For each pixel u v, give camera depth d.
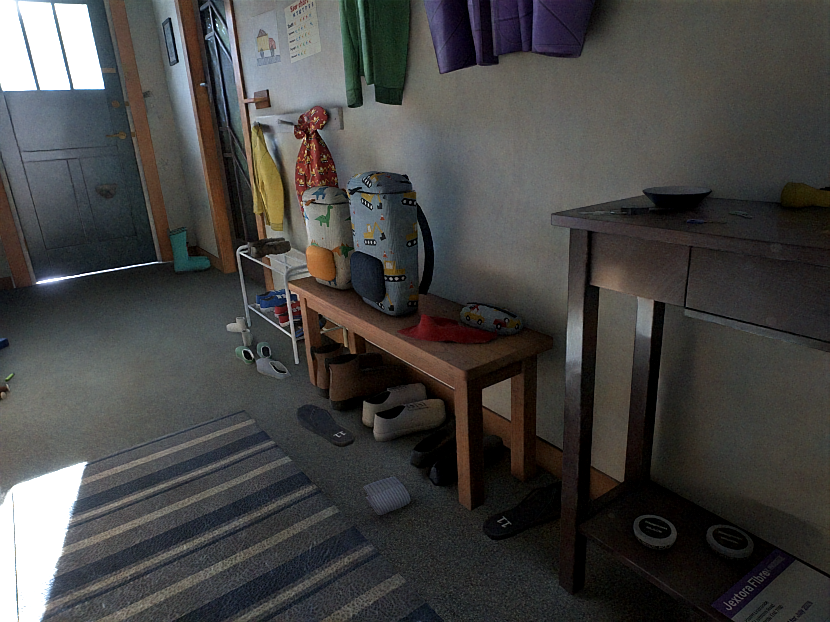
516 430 1.489
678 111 1.032
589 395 1.015
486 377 1.346
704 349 1.097
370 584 1.199
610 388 1.316
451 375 1.292
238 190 3.573
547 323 1.441
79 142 3.977
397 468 1.614
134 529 1.419
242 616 1.144
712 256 0.750
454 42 1.351
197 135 3.754
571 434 1.043
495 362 1.297
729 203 0.924
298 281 2.063
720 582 0.943
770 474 1.043
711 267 0.754
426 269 1.674
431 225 1.770
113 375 2.375
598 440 1.386
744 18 0.907
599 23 1.124
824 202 0.814
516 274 1.495
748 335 1.019
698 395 1.130
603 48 1.130
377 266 1.574
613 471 1.368
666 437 1.217
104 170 4.116
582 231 0.914
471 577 1.214
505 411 1.671
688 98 1.011
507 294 1.544
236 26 2.765
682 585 0.942
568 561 1.133
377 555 1.279
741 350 1.036
